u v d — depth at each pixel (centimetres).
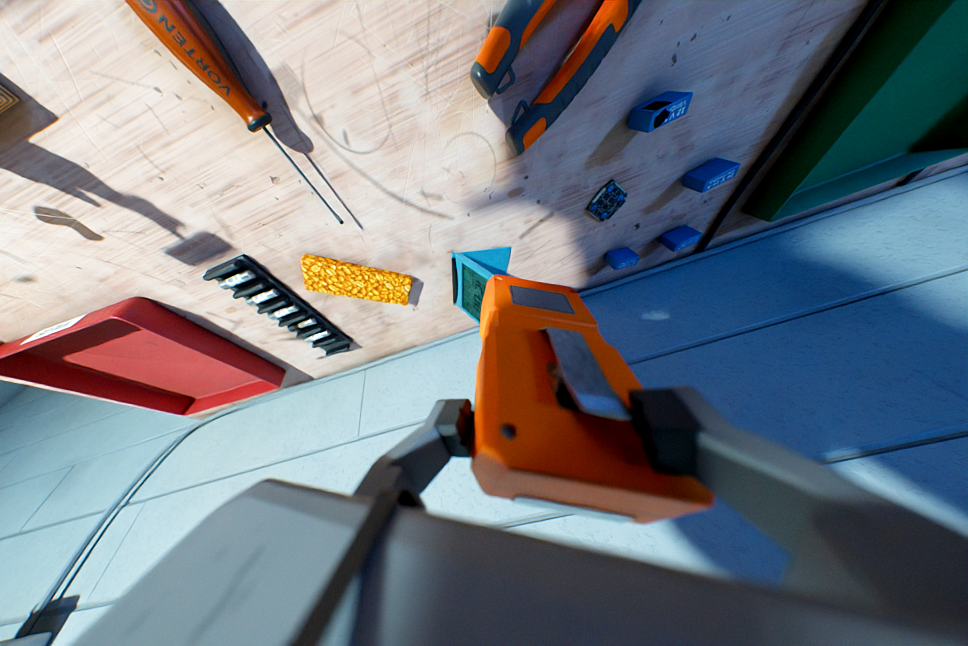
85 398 72.3
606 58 15.7
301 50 13.3
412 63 14.4
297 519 5.3
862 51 17.3
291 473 32.9
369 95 15.2
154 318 23.7
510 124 16.2
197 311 26.0
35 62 12.2
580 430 6.6
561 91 14.8
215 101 14.3
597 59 14.1
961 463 16.4
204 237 20.2
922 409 18.4
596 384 7.1
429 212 21.8
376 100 15.4
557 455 5.9
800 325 24.4
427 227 22.9
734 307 27.6
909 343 20.9
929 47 18.0
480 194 21.3
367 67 14.3
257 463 35.9
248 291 23.3
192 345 26.2
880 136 23.1
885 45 16.4
